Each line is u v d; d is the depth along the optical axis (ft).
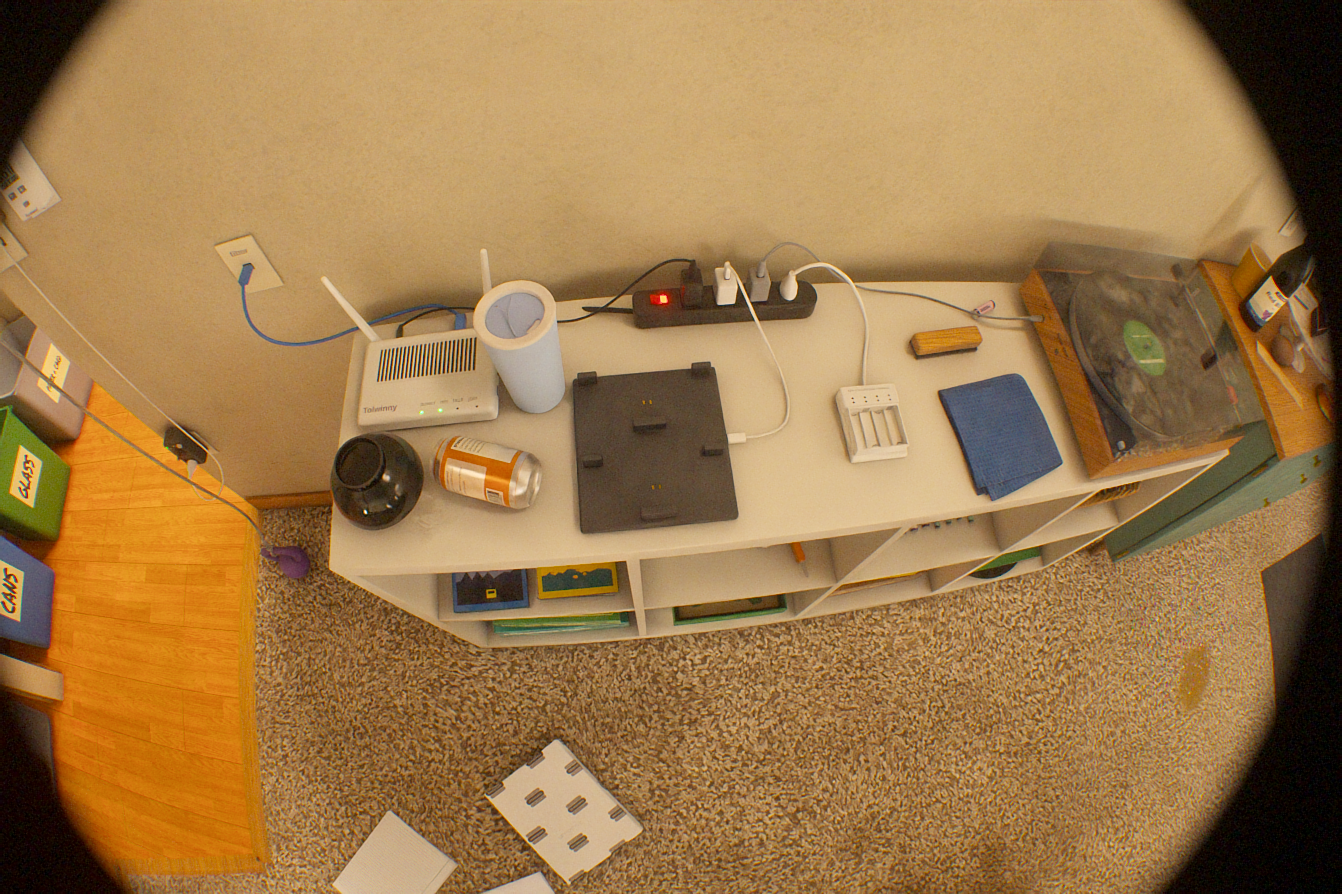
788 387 2.651
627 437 2.506
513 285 2.218
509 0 1.578
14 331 4.734
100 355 2.577
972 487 2.436
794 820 3.982
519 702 4.432
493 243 2.620
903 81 1.936
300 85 1.687
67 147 1.458
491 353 2.194
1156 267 2.918
